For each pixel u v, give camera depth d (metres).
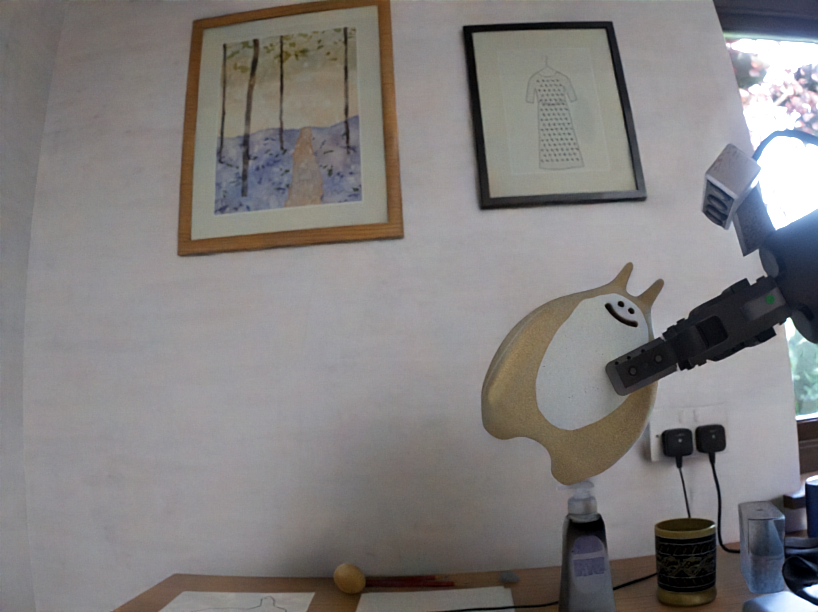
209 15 1.091
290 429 0.946
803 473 1.013
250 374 0.965
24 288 1.014
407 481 0.921
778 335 0.917
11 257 0.976
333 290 0.979
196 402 0.963
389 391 0.946
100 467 0.955
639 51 1.018
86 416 0.972
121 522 0.937
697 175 0.972
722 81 0.998
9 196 0.971
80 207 1.039
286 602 0.751
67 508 0.946
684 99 0.997
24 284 1.014
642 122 0.994
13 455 0.936
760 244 0.310
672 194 0.969
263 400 0.956
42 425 0.974
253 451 0.944
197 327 0.984
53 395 0.982
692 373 0.918
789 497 0.849
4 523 0.880
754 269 0.938
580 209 0.975
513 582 0.796
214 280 0.996
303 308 0.977
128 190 1.037
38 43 1.037
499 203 0.967
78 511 0.944
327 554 0.909
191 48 1.056
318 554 0.910
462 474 0.917
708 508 0.880
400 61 1.042
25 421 0.978
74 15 1.124
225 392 0.963
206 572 0.915
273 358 0.967
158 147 1.047
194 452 0.949
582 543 0.629
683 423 0.873
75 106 1.080
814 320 0.278
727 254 0.945
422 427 0.933
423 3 1.061
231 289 0.991
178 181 1.032
